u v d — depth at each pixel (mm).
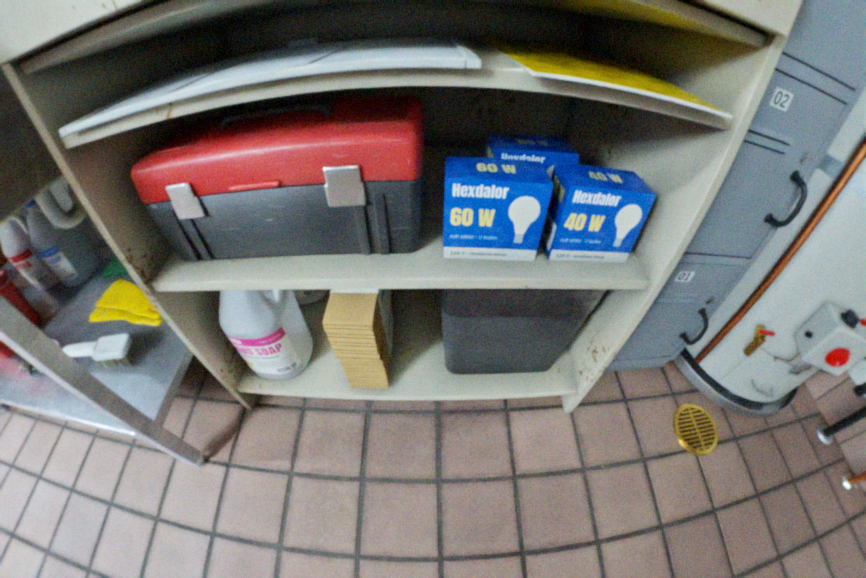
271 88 235
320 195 364
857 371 560
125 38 211
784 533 464
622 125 459
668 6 179
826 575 376
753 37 181
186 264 429
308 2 359
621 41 412
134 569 419
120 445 599
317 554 512
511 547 532
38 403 450
